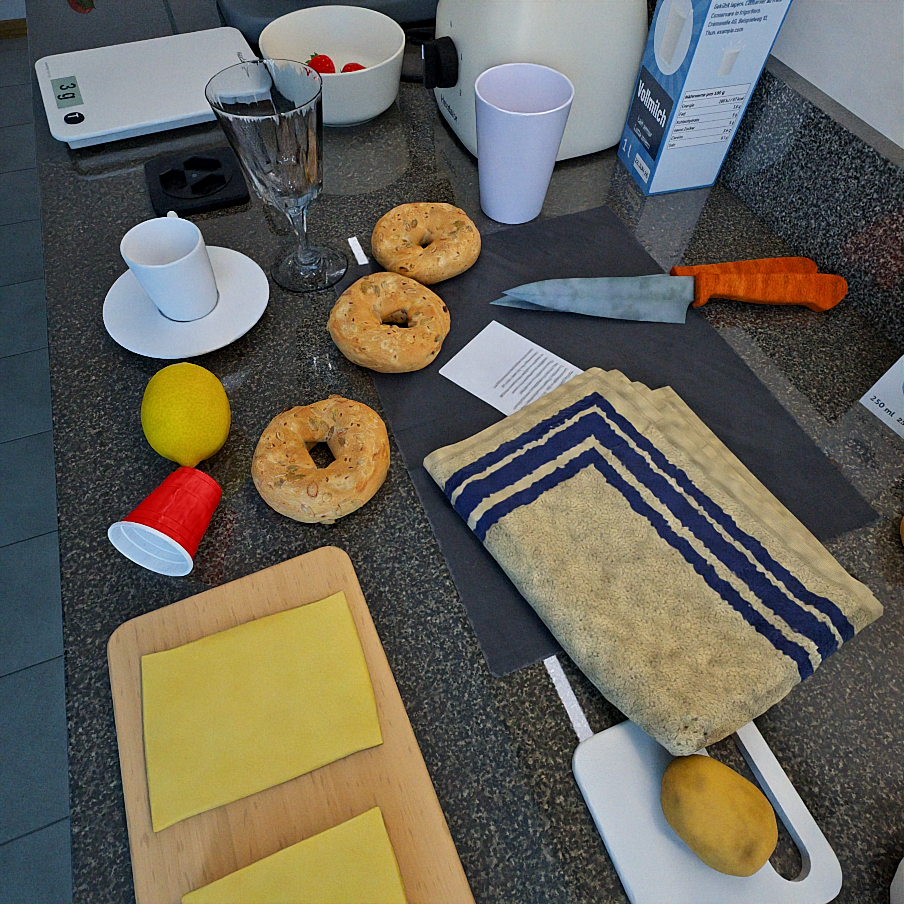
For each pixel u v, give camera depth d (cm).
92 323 47.6
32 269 184.5
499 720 32.4
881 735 32.4
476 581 36.5
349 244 53.4
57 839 106.3
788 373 46.2
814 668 33.5
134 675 32.4
